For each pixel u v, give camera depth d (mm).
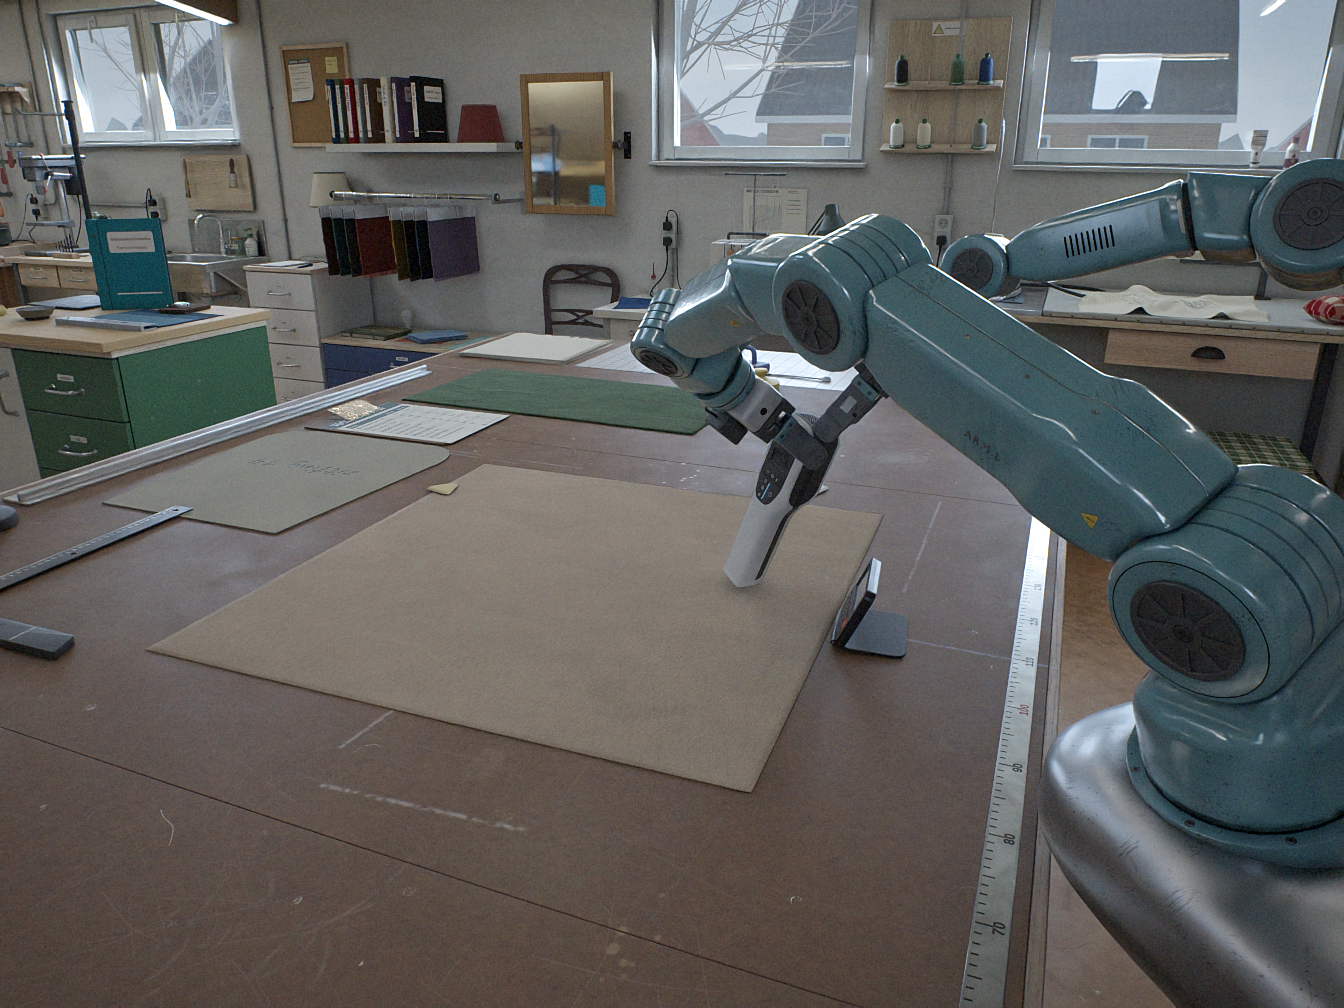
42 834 740
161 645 1027
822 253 662
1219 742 552
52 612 1101
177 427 2962
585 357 2488
